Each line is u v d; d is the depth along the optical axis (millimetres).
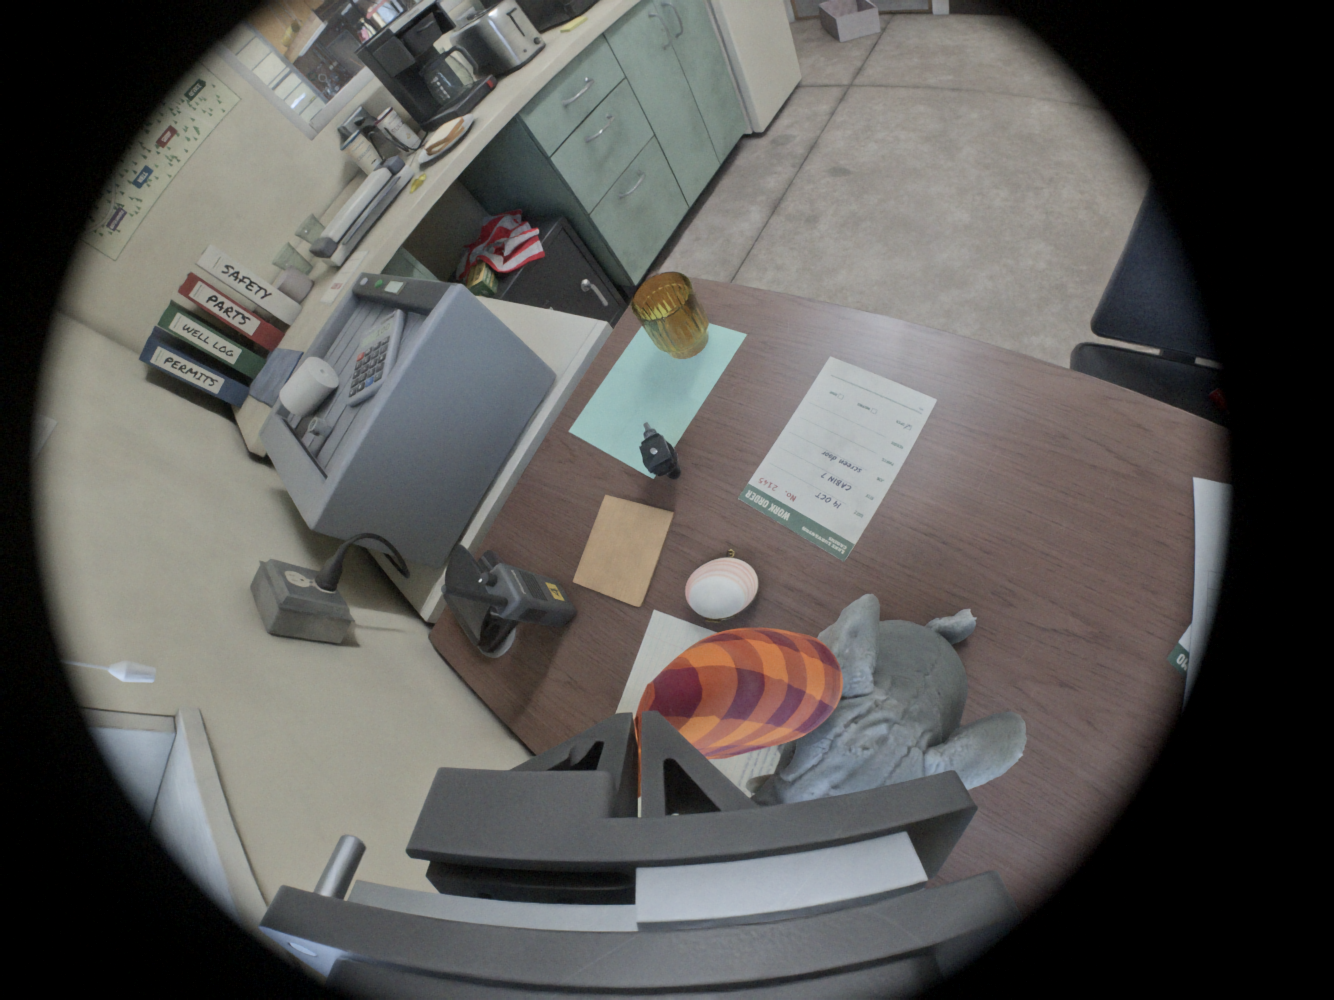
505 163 1313
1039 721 309
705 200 1867
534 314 881
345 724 381
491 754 481
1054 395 398
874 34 1892
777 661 183
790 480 505
